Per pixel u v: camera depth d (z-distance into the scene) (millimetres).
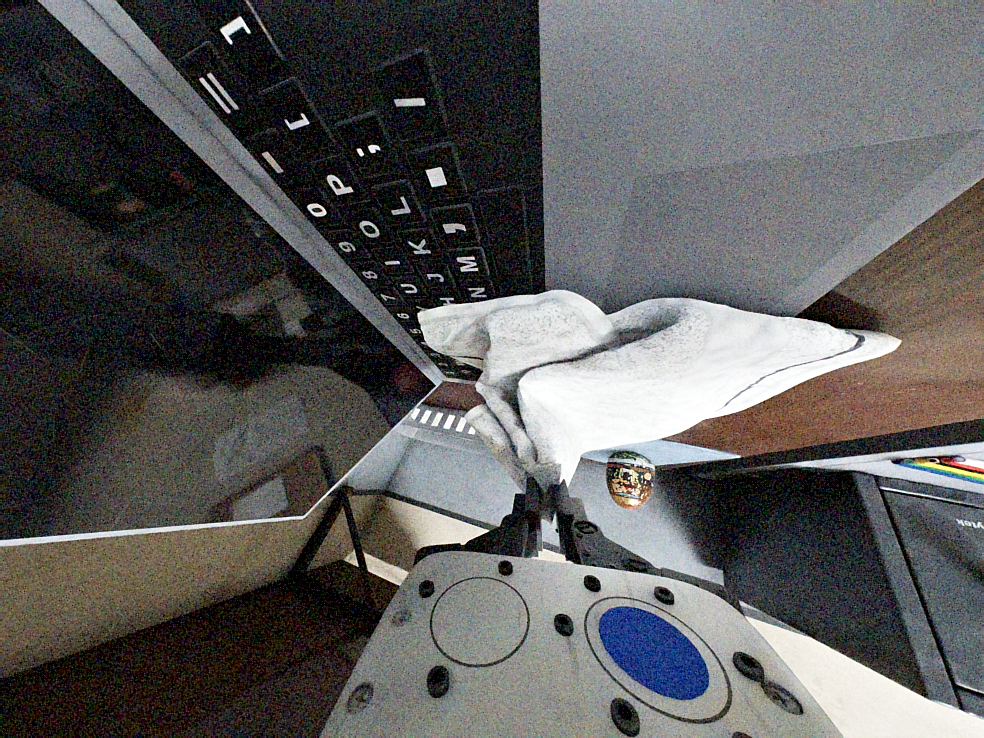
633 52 58
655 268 105
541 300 127
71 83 76
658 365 124
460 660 61
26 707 227
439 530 699
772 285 99
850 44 51
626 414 198
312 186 109
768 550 441
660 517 620
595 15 55
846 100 57
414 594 81
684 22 53
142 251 101
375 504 761
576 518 130
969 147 58
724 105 62
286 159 100
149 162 92
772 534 441
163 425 134
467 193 96
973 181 63
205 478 164
